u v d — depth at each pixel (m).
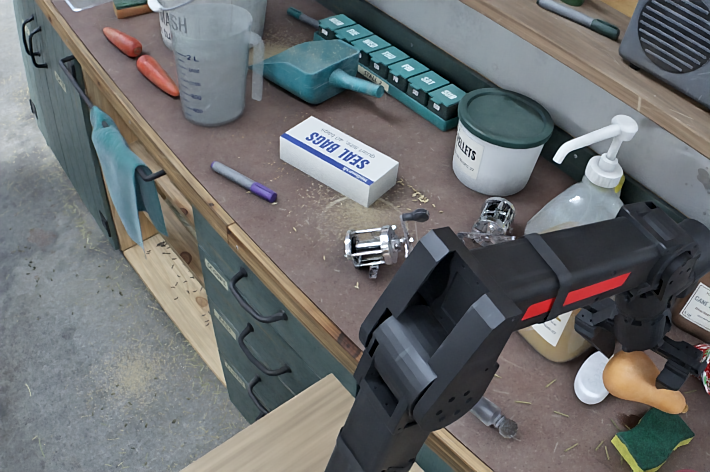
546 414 0.856
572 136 1.219
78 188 1.669
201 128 1.005
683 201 1.142
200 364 1.616
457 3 1.214
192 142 0.975
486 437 0.801
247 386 1.301
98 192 1.482
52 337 1.466
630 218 0.550
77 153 1.487
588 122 1.178
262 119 1.073
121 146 0.981
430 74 1.242
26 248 1.604
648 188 1.173
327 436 0.733
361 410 0.453
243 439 0.688
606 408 0.895
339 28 1.269
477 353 0.387
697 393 0.969
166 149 0.943
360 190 0.988
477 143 1.047
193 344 1.548
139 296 1.677
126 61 1.060
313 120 1.040
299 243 0.911
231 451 0.672
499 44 1.206
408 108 1.236
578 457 0.825
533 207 1.147
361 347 0.828
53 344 1.455
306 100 1.117
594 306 0.742
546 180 1.215
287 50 1.231
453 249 0.404
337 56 1.206
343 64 1.143
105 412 1.405
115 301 1.631
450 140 1.206
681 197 1.141
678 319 1.042
